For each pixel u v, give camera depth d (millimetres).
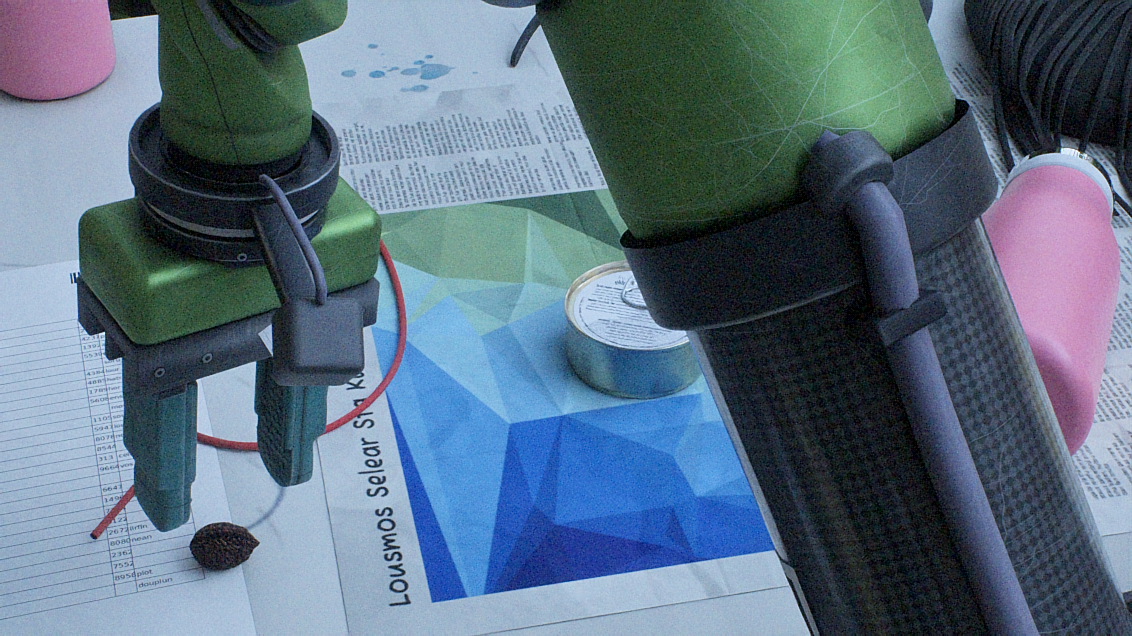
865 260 258
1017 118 983
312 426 686
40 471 764
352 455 773
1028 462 277
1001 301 279
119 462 768
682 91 259
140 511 745
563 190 939
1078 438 708
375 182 943
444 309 857
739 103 257
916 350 260
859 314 264
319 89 1020
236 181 633
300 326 543
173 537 733
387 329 844
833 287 261
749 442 284
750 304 265
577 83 273
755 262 262
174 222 591
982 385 272
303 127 590
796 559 289
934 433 263
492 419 793
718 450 778
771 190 260
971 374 271
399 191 937
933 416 262
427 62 1046
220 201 576
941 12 1101
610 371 797
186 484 664
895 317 257
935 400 261
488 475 764
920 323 258
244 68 558
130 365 606
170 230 592
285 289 562
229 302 609
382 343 835
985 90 1025
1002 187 945
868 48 260
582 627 697
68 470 764
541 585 713
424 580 715
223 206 577
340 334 548
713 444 781
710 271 266
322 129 626
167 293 589
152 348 602
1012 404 276
